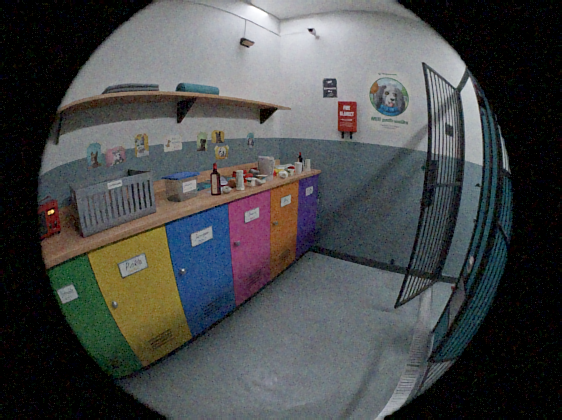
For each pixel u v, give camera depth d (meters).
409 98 1.613
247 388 0.953
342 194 2.220
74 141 0.802
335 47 1.831
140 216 0.907
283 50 2.134
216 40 1.453
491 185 0.697
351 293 1.816
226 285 1.400
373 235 2.130
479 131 1.250
